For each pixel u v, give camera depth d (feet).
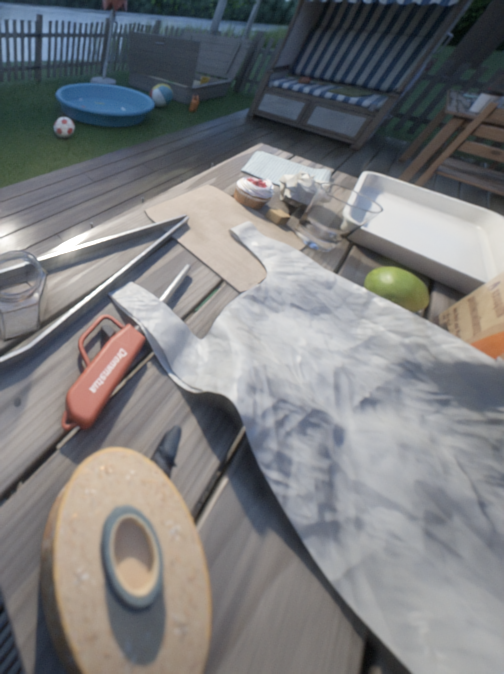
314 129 10.703
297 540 0.670
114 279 1.213
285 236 1.592
